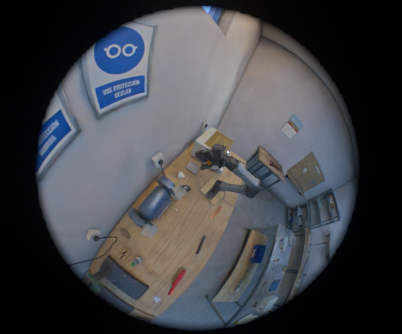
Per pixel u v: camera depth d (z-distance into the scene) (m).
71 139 0.060
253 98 1.047
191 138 0.928
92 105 0.078
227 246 1.201
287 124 0.944
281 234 0.686
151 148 0.452
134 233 0.429
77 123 0.063
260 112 1.150
